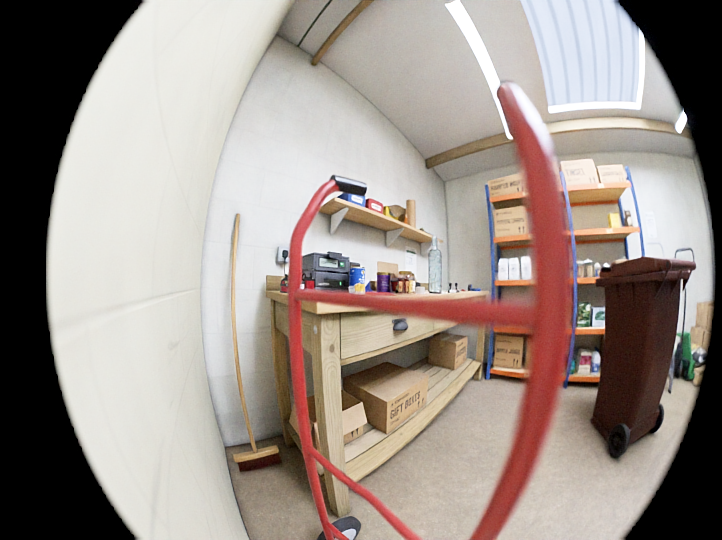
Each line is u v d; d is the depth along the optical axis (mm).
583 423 651
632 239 857
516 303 93
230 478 502
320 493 296
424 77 1357
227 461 612
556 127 1195
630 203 829
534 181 76
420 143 2239
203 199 591
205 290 767
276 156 1065
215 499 193
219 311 823
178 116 143
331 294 250
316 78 1231
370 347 678
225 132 719
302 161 1210
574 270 1245
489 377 1852
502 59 916
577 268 1264
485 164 2292
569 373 1175
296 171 1181
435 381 1541
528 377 79
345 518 396
